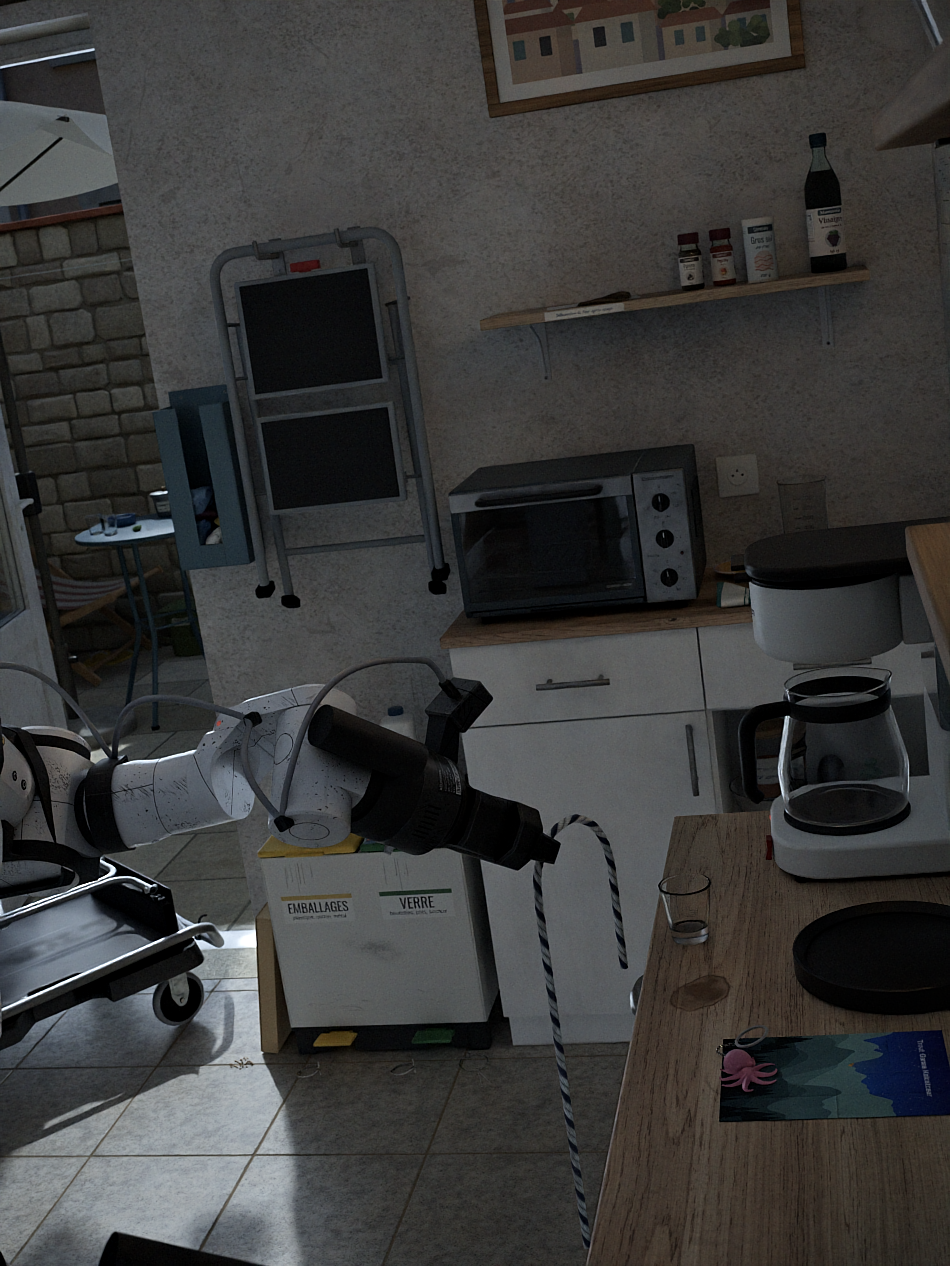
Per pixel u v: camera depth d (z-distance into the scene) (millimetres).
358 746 1220
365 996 3200
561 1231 2560
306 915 3178
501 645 2915
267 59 3118
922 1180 1086
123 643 7343
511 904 3047
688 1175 1133
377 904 3140
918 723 3176
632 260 3080
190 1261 735
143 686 6583
